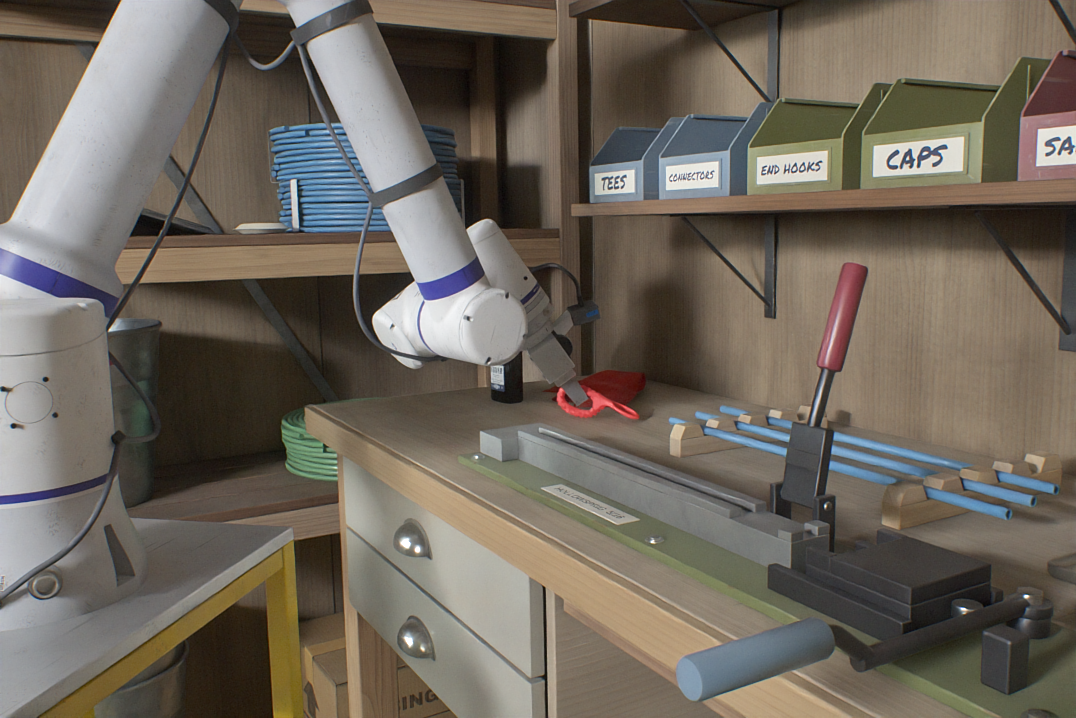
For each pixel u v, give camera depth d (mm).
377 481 1376
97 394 898
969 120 1089
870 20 1290
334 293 2086
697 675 499
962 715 569
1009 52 1119
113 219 1066
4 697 717
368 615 1466
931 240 1235
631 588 777
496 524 978
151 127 1075
